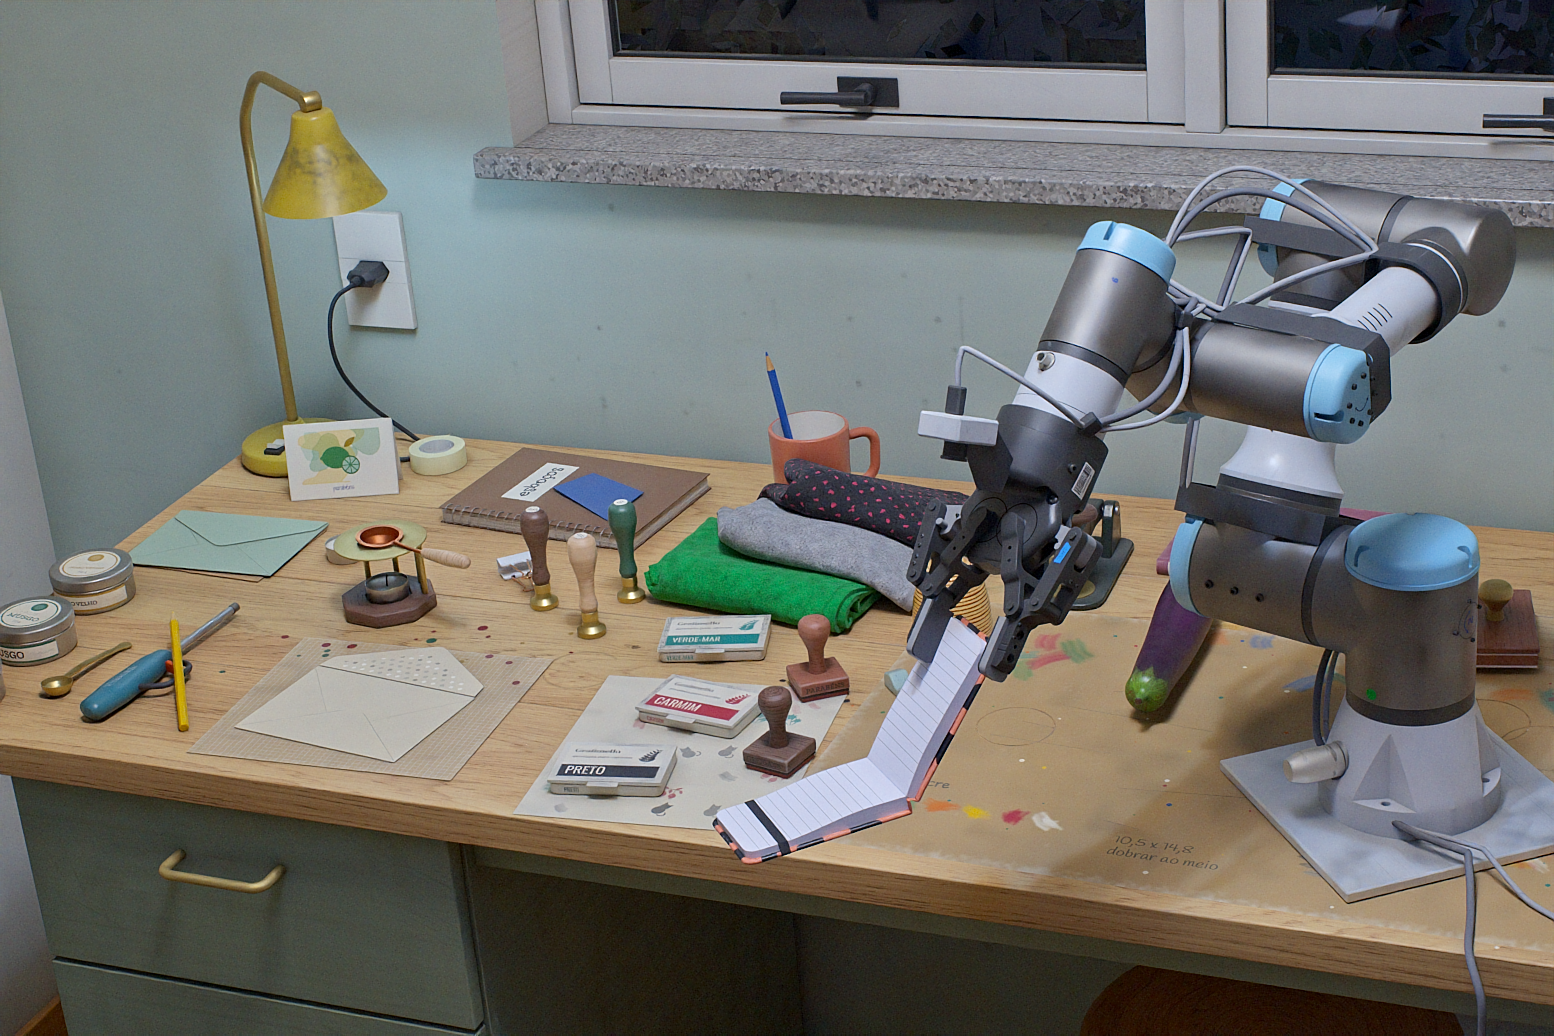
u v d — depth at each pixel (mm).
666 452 2751
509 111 2658
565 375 2759
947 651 1796
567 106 2717
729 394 2695
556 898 2362
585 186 2660
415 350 2816
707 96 2672
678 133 2665
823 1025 2980
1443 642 1924
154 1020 2393
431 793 2163
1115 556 2428
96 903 2360
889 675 2244
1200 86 2463
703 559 2411
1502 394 2397
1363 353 1790
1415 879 1924
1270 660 2244
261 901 2284
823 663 2252
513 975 2300
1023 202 2460
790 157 2565
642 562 2513
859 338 2615
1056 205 2482
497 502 2622
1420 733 1950
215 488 2751
